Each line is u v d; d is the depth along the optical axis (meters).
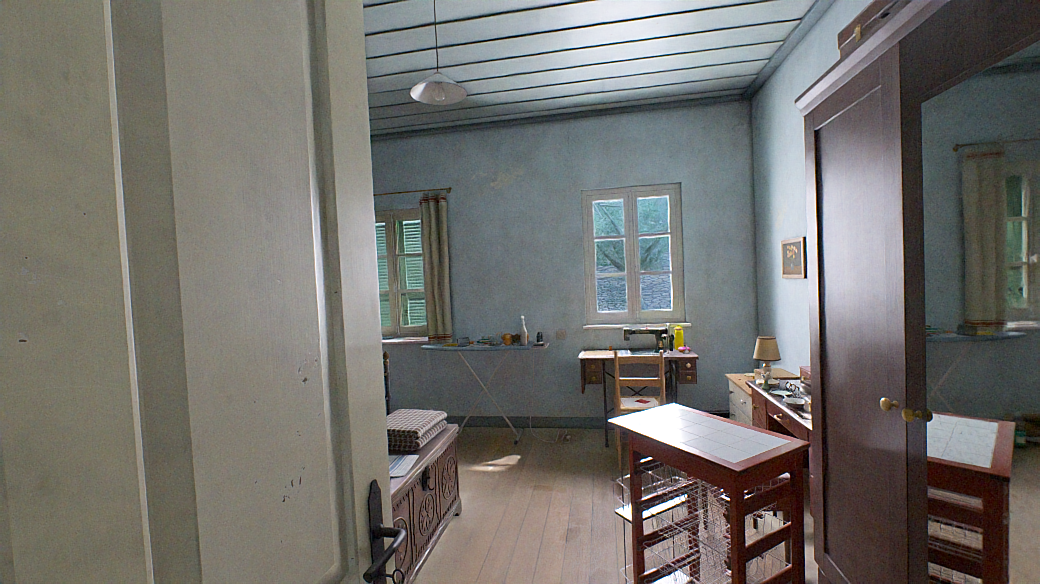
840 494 1.439
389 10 2.397
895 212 1.105
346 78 0.738
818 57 2.650
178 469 0.439
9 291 0.316
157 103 0.431
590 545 2.375
